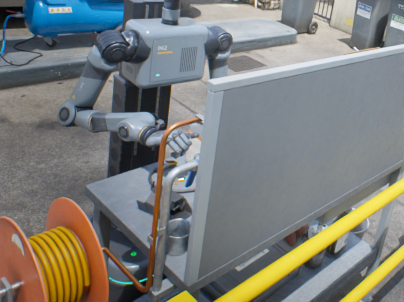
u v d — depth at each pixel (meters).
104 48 1.639
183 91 4.157
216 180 1.125
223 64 2.074
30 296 1.042
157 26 1.789
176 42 1.825
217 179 1.127
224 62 2.075
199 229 1.134
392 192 1.749
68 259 1.102
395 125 1.865
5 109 3.265
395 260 2.048
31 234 2.288
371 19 6.390
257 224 1.324
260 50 5.710
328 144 1.493
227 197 1.179
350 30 7.432
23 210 2.423
